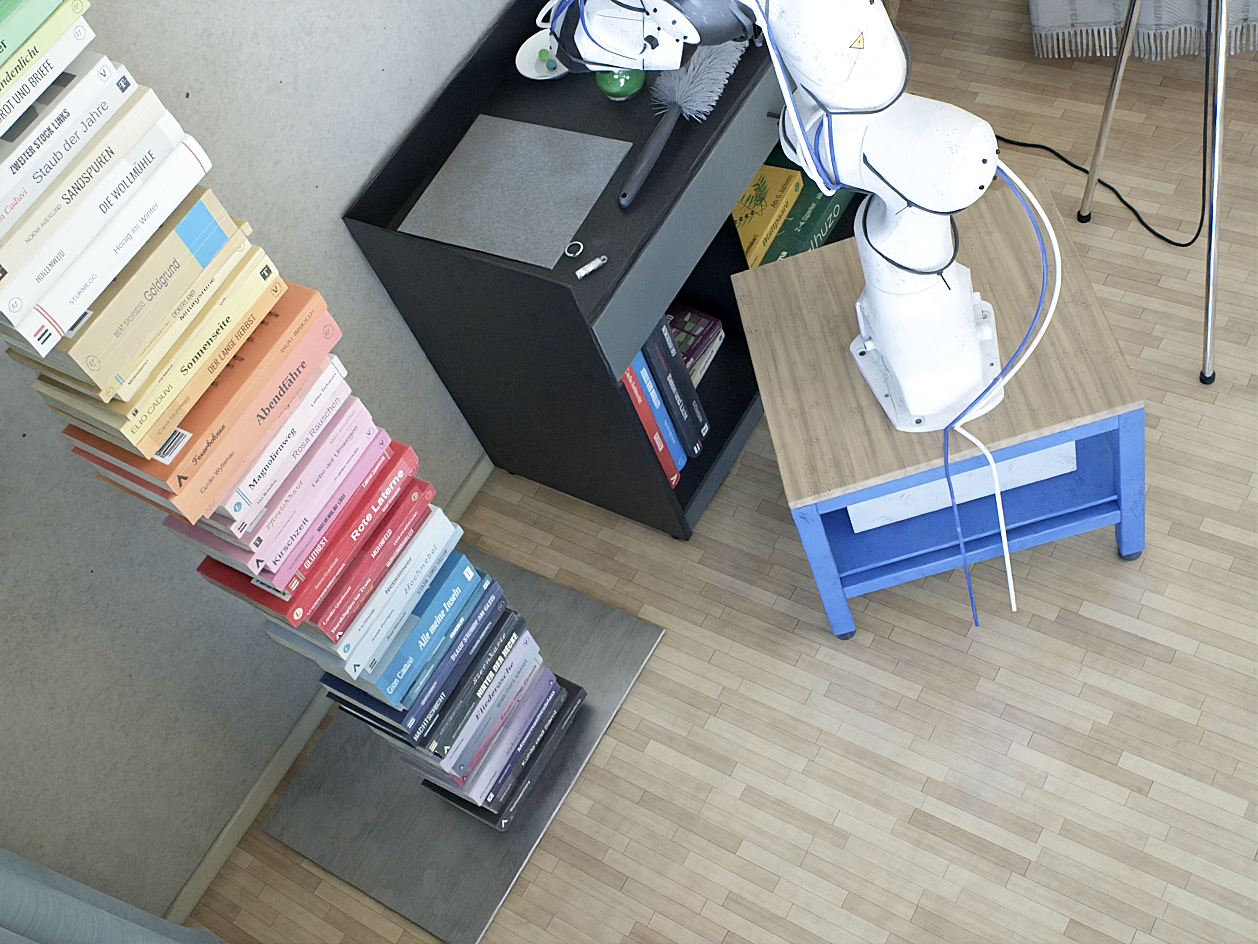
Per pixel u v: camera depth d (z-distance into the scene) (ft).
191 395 4.423
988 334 5.921
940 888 6.135
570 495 7.746
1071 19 7.988
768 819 6.507
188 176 4.141
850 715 6.672
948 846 6.223
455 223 6.587
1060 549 6.843
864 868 6.269
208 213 4.265
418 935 6.657
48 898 4.716
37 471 5.604
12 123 3.686
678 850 6.542
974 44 8.840
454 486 7.839
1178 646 6.430
